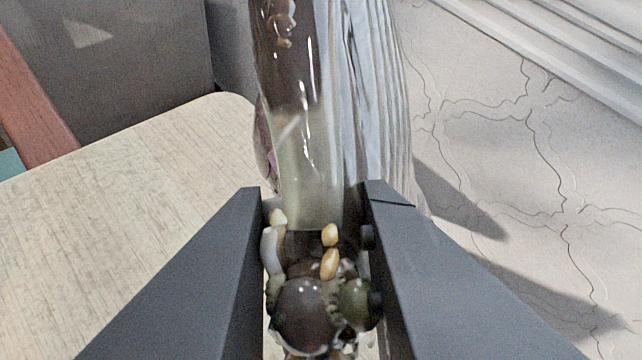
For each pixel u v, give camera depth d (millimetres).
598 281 650
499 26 580
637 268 592
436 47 684
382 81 134
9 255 293
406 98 179
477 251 832
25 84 490
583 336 723
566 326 742
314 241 115
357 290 93
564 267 688
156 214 324
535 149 631
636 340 645
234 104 406
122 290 285
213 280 77
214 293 73
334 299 95
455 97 701
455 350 60
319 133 102
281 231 101
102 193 332
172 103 1204
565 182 617
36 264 291
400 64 179
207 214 328
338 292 96
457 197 806
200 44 1140
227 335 65
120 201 328
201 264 81
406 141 166
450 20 641
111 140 366
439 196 844
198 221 323
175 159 359
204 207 332
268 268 100
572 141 581
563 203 636
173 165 355
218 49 1318
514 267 774
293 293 96
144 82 1102
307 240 111
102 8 918
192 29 1096
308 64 99
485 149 702
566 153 596
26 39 859
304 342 95
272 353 269
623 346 669
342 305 94
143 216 322
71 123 1040
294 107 101
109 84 1041
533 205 680
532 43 557
